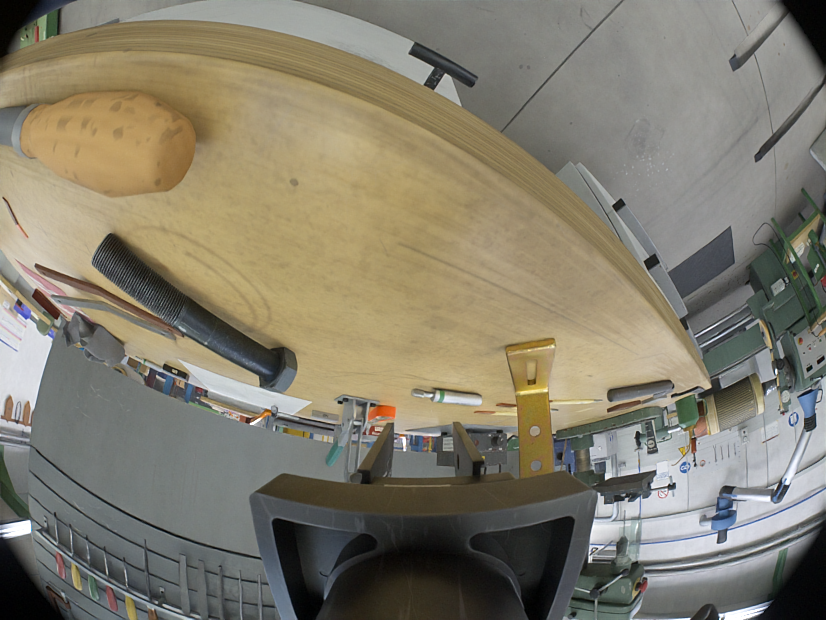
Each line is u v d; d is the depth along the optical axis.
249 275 0.105
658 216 0.929
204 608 0.181
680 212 0.868
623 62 0.456
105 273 0.074
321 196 0.071
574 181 0.616
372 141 0.057
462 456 0.109
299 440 0.562
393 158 0.060
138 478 0.300
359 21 0.352
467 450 0.098
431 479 0.082
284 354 0.167
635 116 0.598
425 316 0.124
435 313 0.121
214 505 0.377
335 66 0.054
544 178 0.087
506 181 0.064
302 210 0.075
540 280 0.096
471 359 0.168
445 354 0.163
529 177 0.076
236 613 0.226
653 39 0.336
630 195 0.882
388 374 0.205
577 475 0.615
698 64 0.307
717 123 0.439
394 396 0.272
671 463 2.111
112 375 0.366
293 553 0.057
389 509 0.056
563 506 0.050
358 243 0.086
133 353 0.355
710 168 0.615
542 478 0.065
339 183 0.067
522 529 0.060
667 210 0.885
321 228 0.081
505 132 0.781
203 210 0.073
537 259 0.087
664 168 0.721
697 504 1.392
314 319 0.134
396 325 0.133
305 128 0.053
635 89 0.516
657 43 0.340
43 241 0.073
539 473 0.176
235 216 0.076
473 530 0.051
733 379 1.460
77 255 0.092
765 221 0.635
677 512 1.604
